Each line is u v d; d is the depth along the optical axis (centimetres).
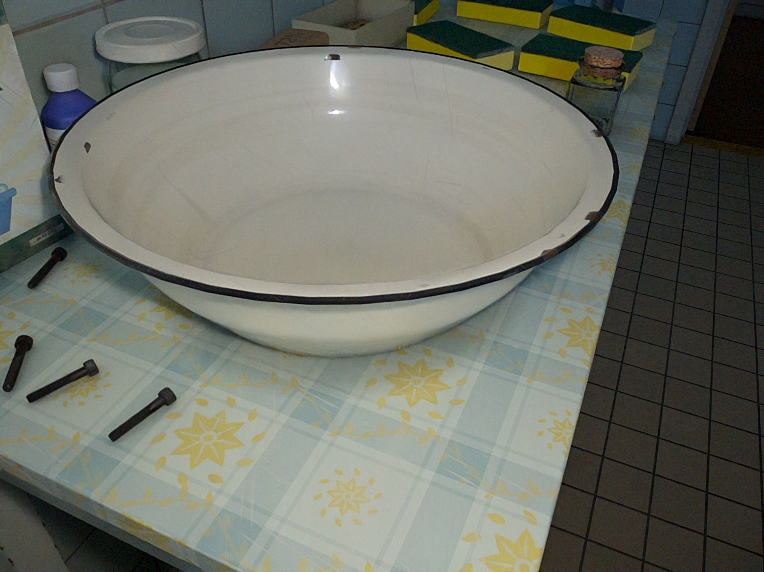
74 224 32.6
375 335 34.1
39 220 48.2
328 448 35.0
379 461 34.4
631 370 149.6
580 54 80.0
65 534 77.3
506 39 95.2
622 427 135.9
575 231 33.3
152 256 30.9
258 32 86.3
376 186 57.4
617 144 66.9
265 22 87.2
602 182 37.8
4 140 43.7
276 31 90.2
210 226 51.2
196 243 49.1
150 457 34.3
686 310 167.7
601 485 124.2
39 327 42.3
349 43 81.5
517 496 32.9
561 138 45.7
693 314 166.5
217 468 33.8
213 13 76.8
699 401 142.3
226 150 54.0
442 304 33.2
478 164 53.3
